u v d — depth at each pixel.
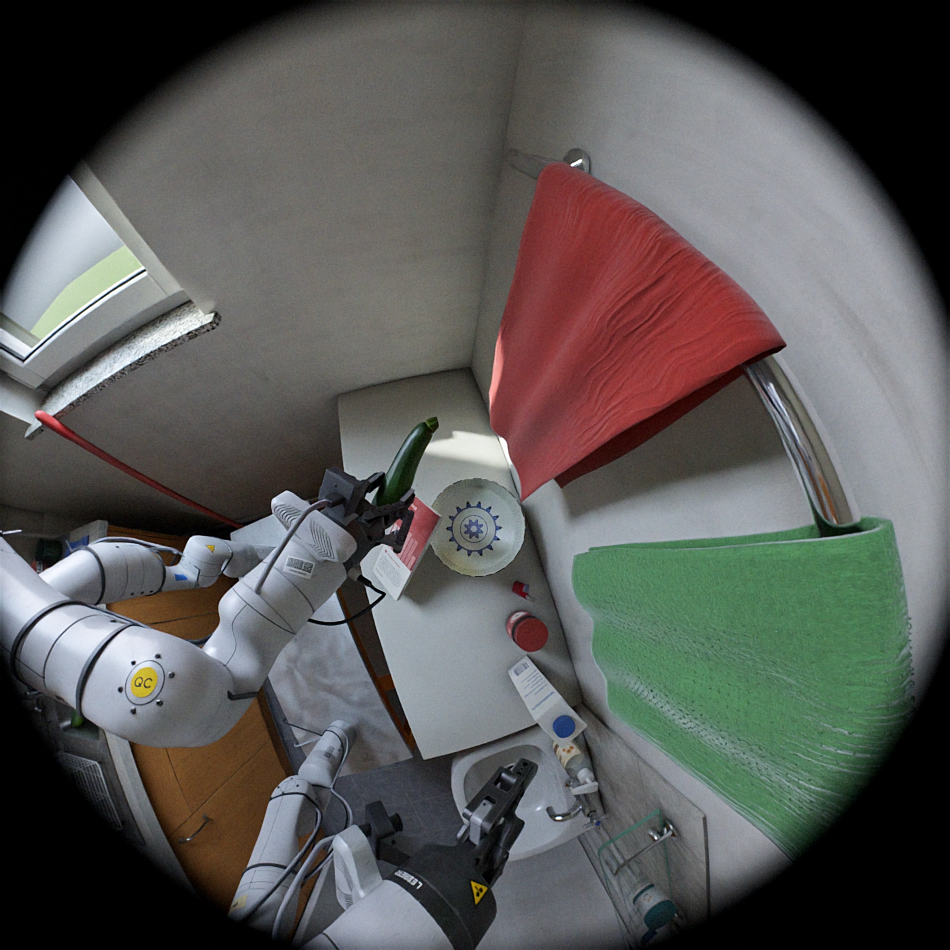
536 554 0.568
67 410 0.205
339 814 0.762
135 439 0.413
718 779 0.069
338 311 0.422
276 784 0.642
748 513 0.125
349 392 0.656
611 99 0.080
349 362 0.563
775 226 0.056
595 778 0.416
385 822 0.104
